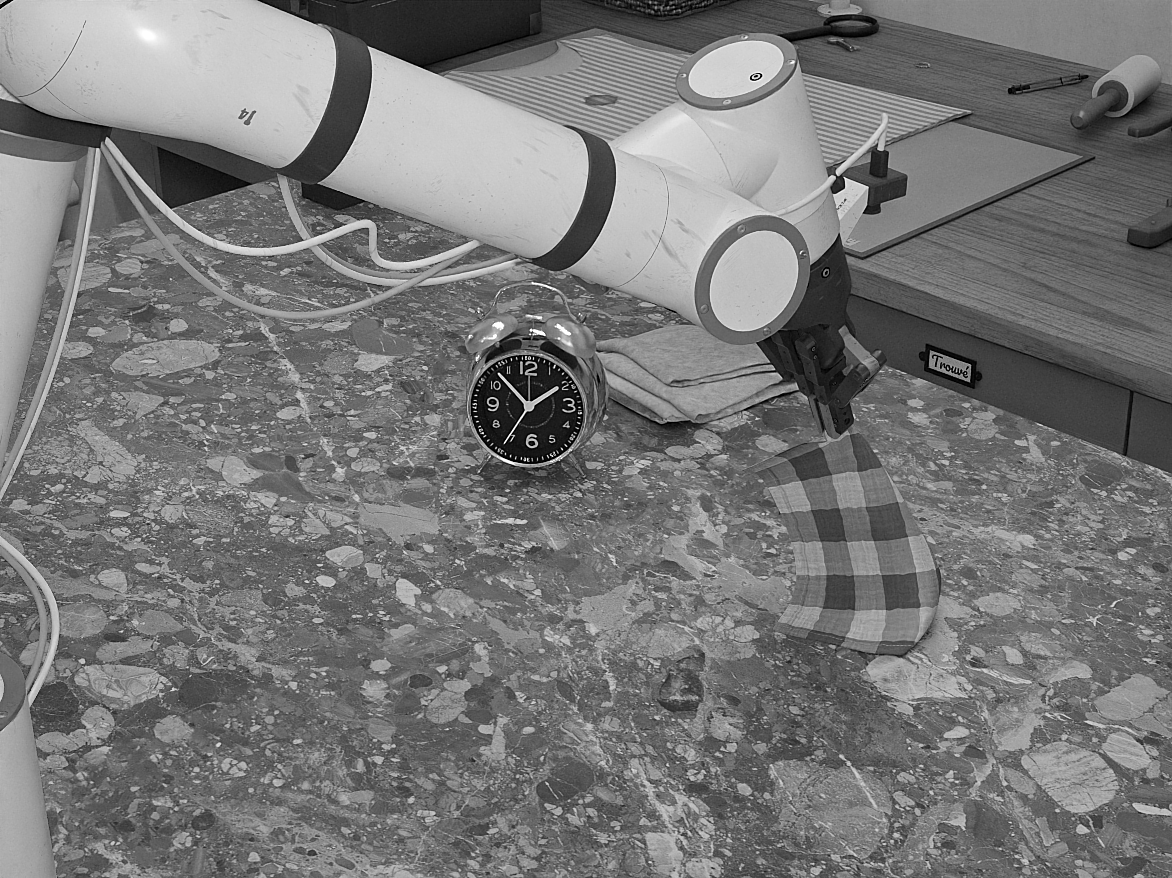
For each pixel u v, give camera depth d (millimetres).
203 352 2050
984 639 1566
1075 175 2500
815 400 1506
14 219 1125
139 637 1585
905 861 1333
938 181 2479
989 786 1403
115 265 2256
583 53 2953
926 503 1756
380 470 1823
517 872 1329
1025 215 2384
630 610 1610
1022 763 1426
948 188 2458
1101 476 1794
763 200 1348
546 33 3075
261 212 2395
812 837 1357
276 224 2360
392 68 1076
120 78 1000
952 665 1535
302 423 1907
